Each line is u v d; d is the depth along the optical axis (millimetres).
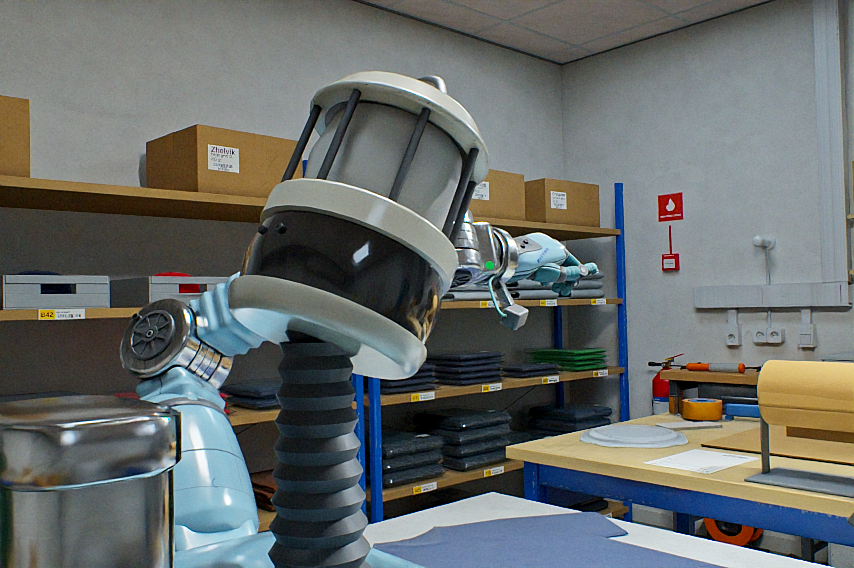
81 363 2772
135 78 2939
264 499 2874
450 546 1406
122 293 2633
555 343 4574
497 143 4326
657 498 1603
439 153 529
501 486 4259
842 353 3280
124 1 2920
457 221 576
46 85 2722
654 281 4272
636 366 4357
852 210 3524
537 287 3844
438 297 520
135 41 2944
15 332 2629
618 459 1680
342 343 494
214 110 3158
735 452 1727
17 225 2644
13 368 2622
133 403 423
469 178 535
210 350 833
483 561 1320
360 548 506
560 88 4734
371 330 469
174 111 3041
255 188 2764
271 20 3355
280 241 484
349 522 501
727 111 3960
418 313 496
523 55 4504
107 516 369
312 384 499
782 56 3754
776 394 1424
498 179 3649
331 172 516
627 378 4239
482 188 3562
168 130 3022
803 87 3682
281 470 504
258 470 3242
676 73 4171
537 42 4304
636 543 1413
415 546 1406
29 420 369
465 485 4069
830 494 1342
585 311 4613
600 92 4531
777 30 3772
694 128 4094
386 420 3720
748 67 3879
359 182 507
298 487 493
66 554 358
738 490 1436
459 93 4132
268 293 470
